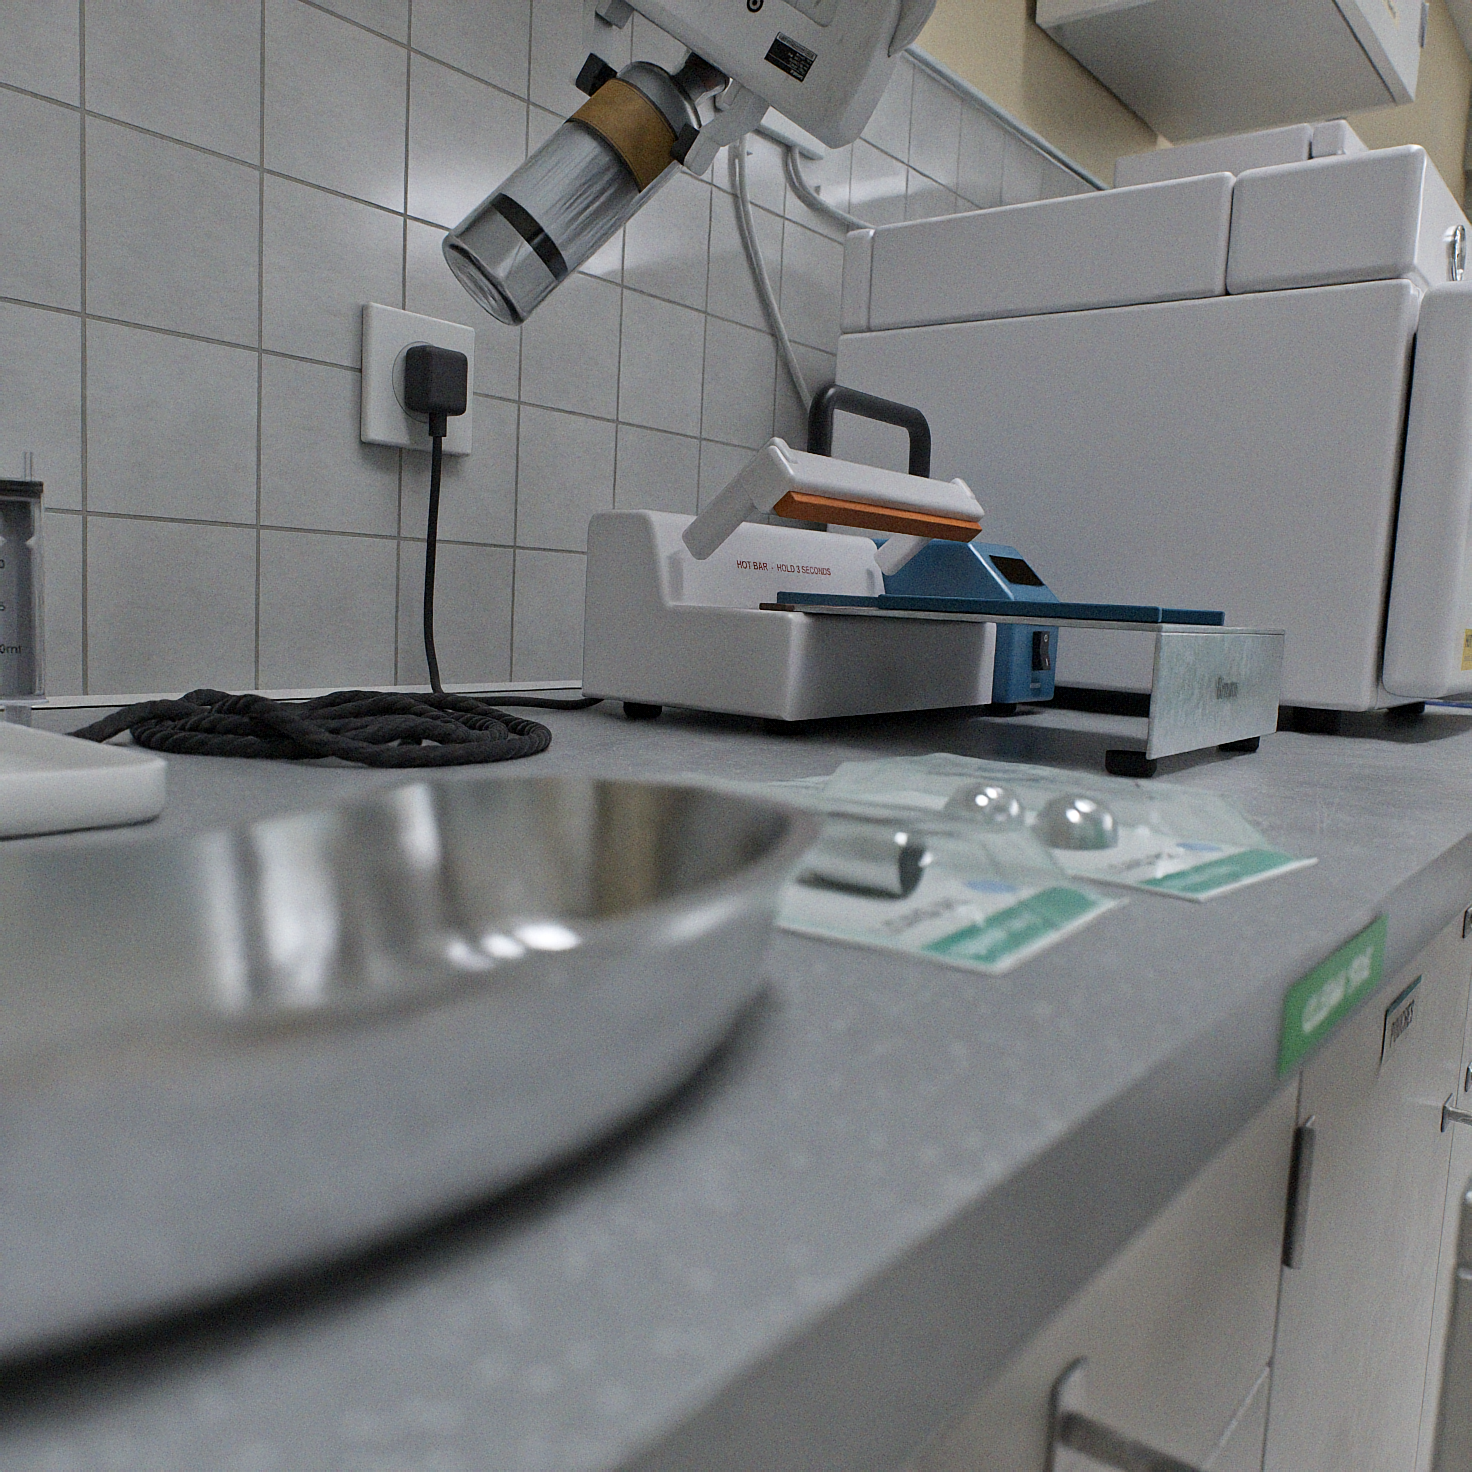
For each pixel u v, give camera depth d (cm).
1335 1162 49.6
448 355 79.9
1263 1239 41.7
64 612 66.4
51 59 63.1
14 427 63.5
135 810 36.9
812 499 70.2
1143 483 93.4
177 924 18.5
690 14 61.7
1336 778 63.3
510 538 89.9
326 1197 12.7
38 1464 10.7
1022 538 99.4
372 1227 13.3
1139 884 35.4
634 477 99.3
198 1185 11.7
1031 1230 18.1
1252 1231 40.4
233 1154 11.8
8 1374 11.5
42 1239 10.9
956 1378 16.6
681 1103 19.0
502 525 89.2
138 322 67.8
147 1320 12.0
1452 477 81.6
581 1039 15.0
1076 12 138.9
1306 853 42.2
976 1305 16.8
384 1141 13.0
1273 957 28.9
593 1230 15.1
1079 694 118.6
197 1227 11.8
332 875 21.3
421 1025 12.8
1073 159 156.2
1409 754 77.2
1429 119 305.9
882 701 76.3
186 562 71.3
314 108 74.6
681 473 103.6
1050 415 97.5
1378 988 36.8
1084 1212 19.7
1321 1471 54.1
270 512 75.1
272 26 72.0
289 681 77.2
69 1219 11.0
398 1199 13.4
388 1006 12.0
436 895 24.6
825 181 115.0
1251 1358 42.1
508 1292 13.7
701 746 63.6
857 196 119.2
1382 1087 56.1
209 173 70.1
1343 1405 56.6
